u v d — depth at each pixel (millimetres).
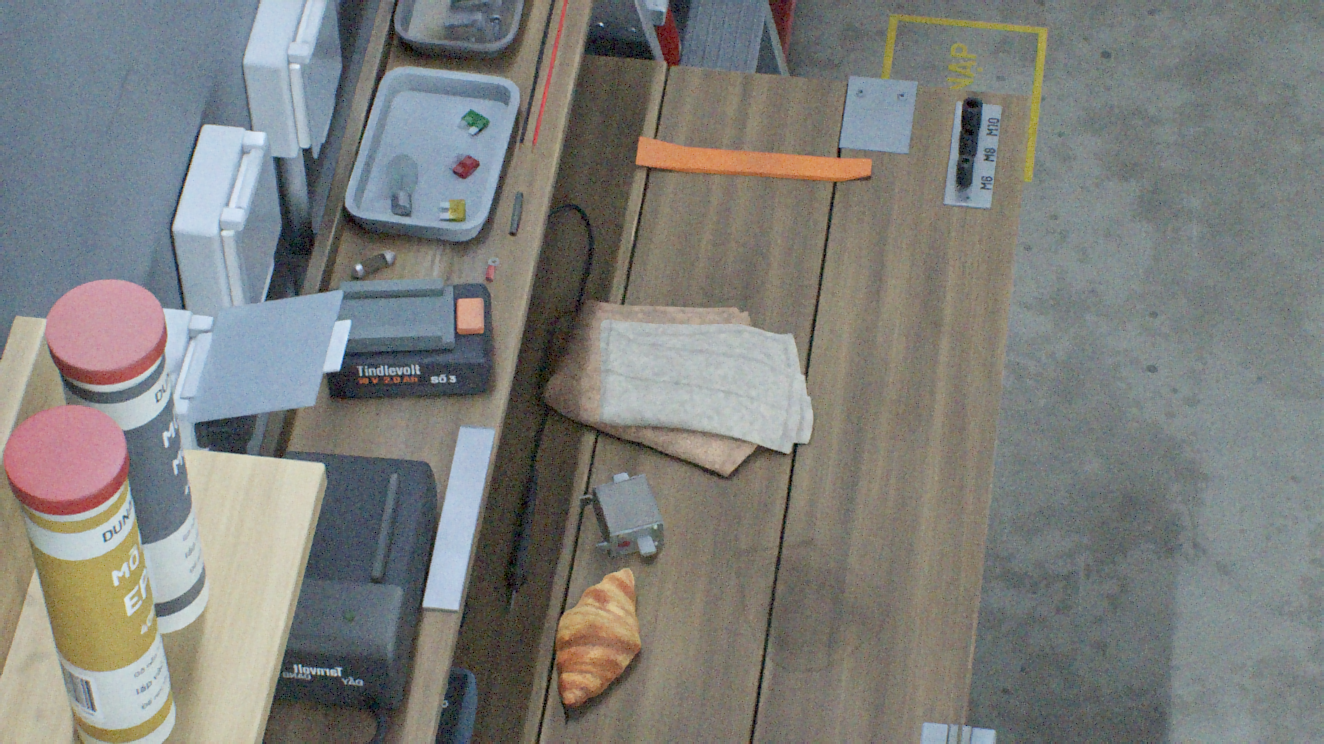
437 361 2569
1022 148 3109
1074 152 4190
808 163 3095
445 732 2695
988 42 4305
